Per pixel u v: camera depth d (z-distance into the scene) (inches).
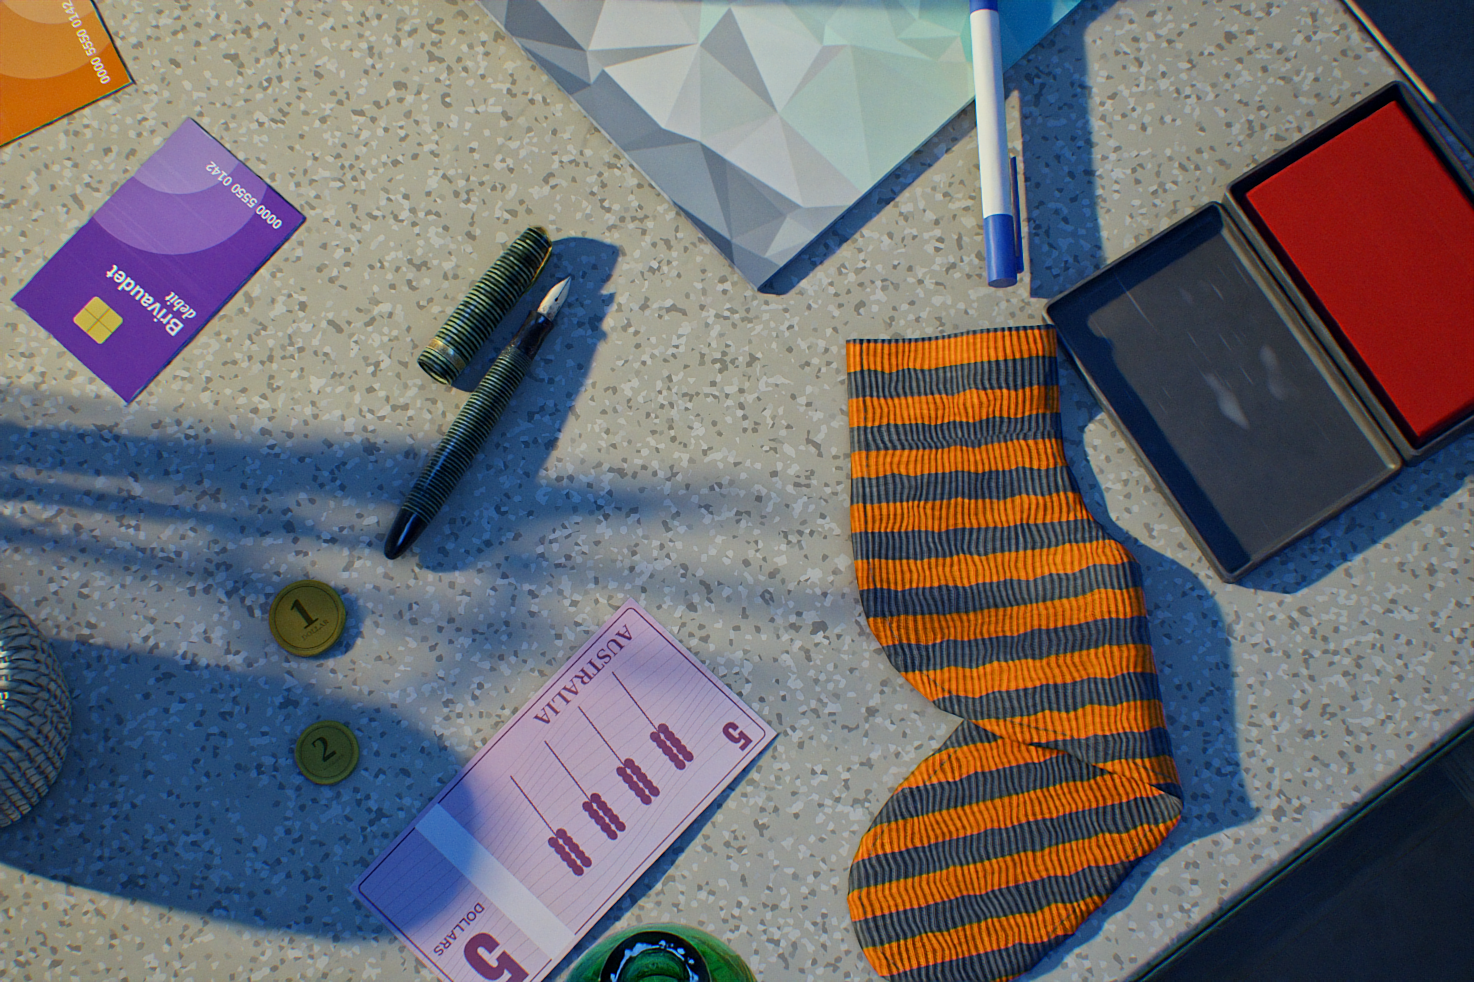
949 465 50.83
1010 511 50.72
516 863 49.51
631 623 50.44
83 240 51.98
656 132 52.22
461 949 49.24
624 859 49.48
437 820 49.68
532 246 51.42
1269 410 51.12
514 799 49.72
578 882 49.42
